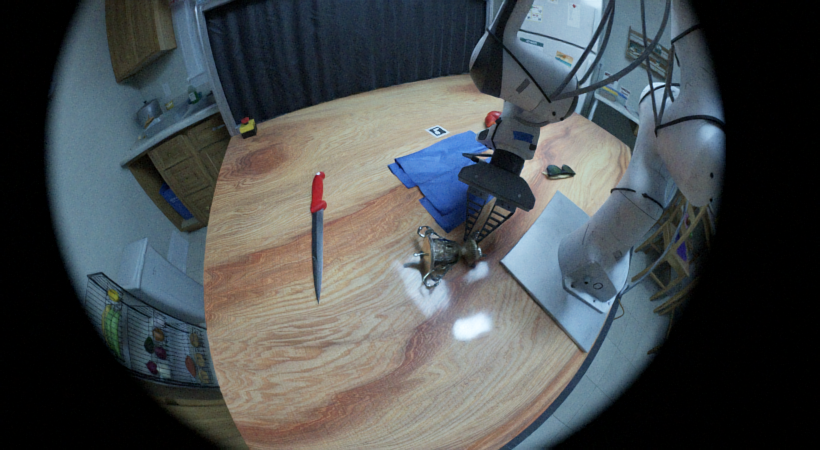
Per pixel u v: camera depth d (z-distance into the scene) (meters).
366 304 0.259
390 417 0.088
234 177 0.524
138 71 0.582
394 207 0.430
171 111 0.774
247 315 0.211
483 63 0.218
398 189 0.474
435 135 0.661
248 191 0.475
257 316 0.215
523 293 0.230
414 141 0.638
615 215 0.144
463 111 0.811
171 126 0.655
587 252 0.183
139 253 0.297
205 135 0.823
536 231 0.319
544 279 0.231
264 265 0.305
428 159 0.533
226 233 0.355
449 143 0.593
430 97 0.949
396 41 0.980
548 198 0.393
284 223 0.395
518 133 0.267
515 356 0.139
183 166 0.789
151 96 0.767
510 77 0.207
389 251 0.343
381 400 0.116
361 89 1.056
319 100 0.967
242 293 0.245
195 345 0.304
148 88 0.719
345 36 0.848
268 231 0.374
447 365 0.159
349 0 0.755
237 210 0.417
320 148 0.633
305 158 0.592
